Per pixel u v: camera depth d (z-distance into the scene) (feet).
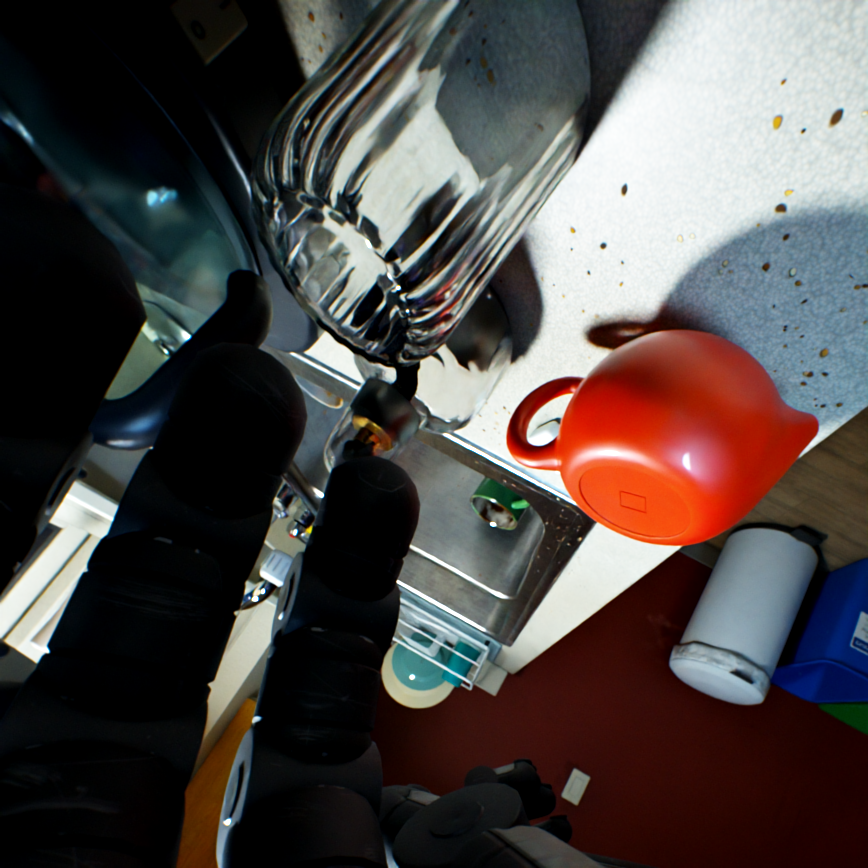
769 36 0.376
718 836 5.448
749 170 0.455
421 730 5.562
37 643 1.966
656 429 0.502
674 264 0.565
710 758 5.644
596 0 0.407
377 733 5.532
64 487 0.259
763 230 0.491
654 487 0.564
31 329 0.209
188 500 0.300
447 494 2.512
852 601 4.767
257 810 0.271
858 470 4.064
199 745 0.283
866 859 5.466
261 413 0.298
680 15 0.390
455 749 5.532
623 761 5.589
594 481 0.621
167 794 0.250
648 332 0.663
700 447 0.497
